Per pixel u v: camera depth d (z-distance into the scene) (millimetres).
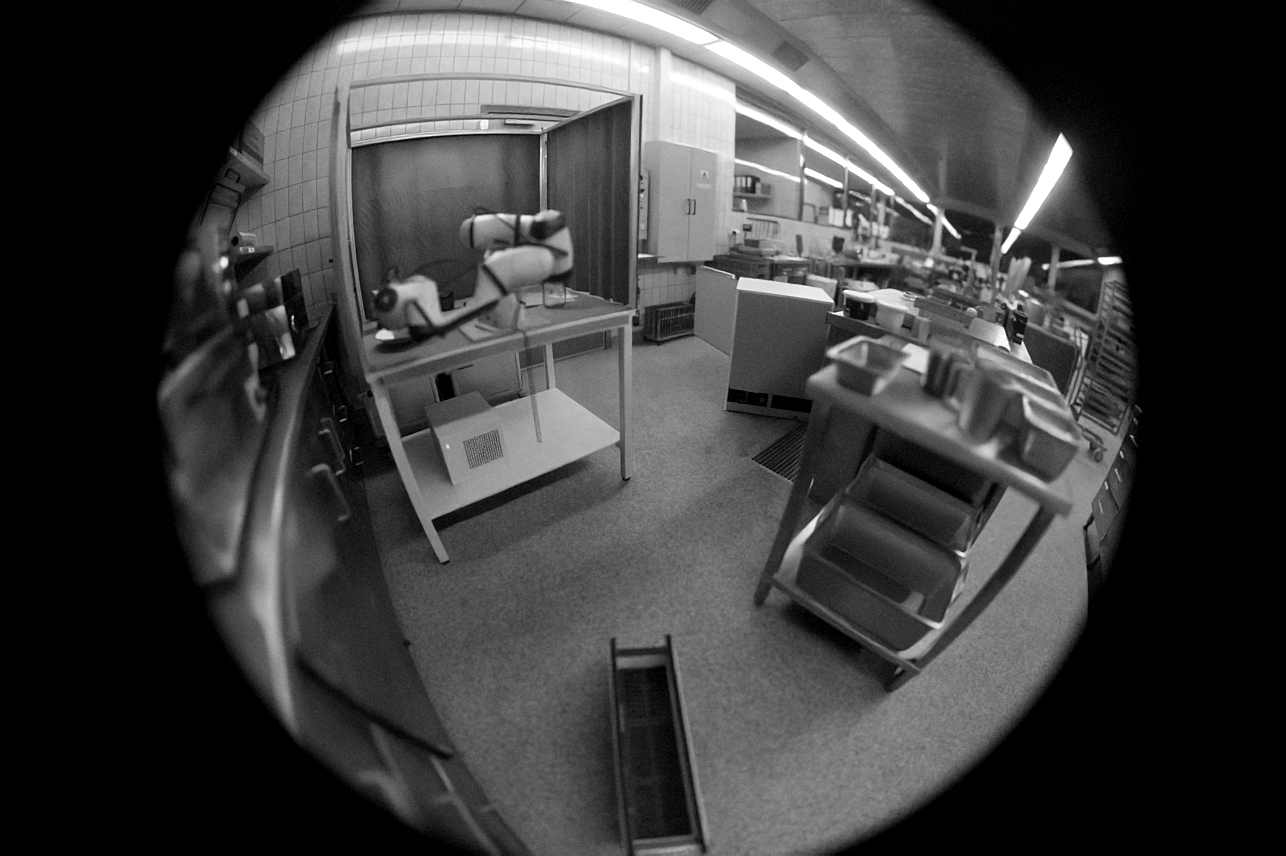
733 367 2400
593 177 1469
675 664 835
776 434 2300
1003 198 5292
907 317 1358
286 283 856
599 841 479
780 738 768
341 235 715
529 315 1363
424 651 964
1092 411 1755
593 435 1828
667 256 3333
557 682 954
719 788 639
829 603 999
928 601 945
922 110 2961
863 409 748
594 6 1659
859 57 2236
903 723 708
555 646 1075
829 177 9208
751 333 2269
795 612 1196
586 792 625
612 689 780
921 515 1251
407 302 814
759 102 3642
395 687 485
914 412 697
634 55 2395
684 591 1309
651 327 3778
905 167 5712
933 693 769
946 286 3760
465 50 1606
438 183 1428
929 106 2751
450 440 1371
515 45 1797
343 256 743
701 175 3197
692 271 3830
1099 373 1642
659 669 911
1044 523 450
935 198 8219
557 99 2241
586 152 1471
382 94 1430
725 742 778
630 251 1391
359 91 1308
